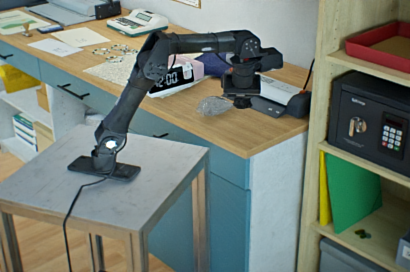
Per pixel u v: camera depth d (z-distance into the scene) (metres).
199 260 2.075
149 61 1.613
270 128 1.973
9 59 2.860
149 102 2.149
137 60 1.670
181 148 1.884
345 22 1.855
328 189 2.094
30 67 2.730
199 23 2.803
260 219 2.033
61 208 1.607
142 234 1.558
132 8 3.131
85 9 2.932
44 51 2.597
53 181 1.723
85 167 1.771
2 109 3.286
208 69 2.337
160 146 1.895
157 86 2.166
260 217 2.028
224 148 1.913
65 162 1.814
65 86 2.505
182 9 2.854
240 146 1.870
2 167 3.257
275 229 2.115
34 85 3.294
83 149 1.881
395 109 1.756
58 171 1.769
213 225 2.129
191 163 1.805
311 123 1.951
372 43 1.918
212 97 2.183
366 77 1.900
